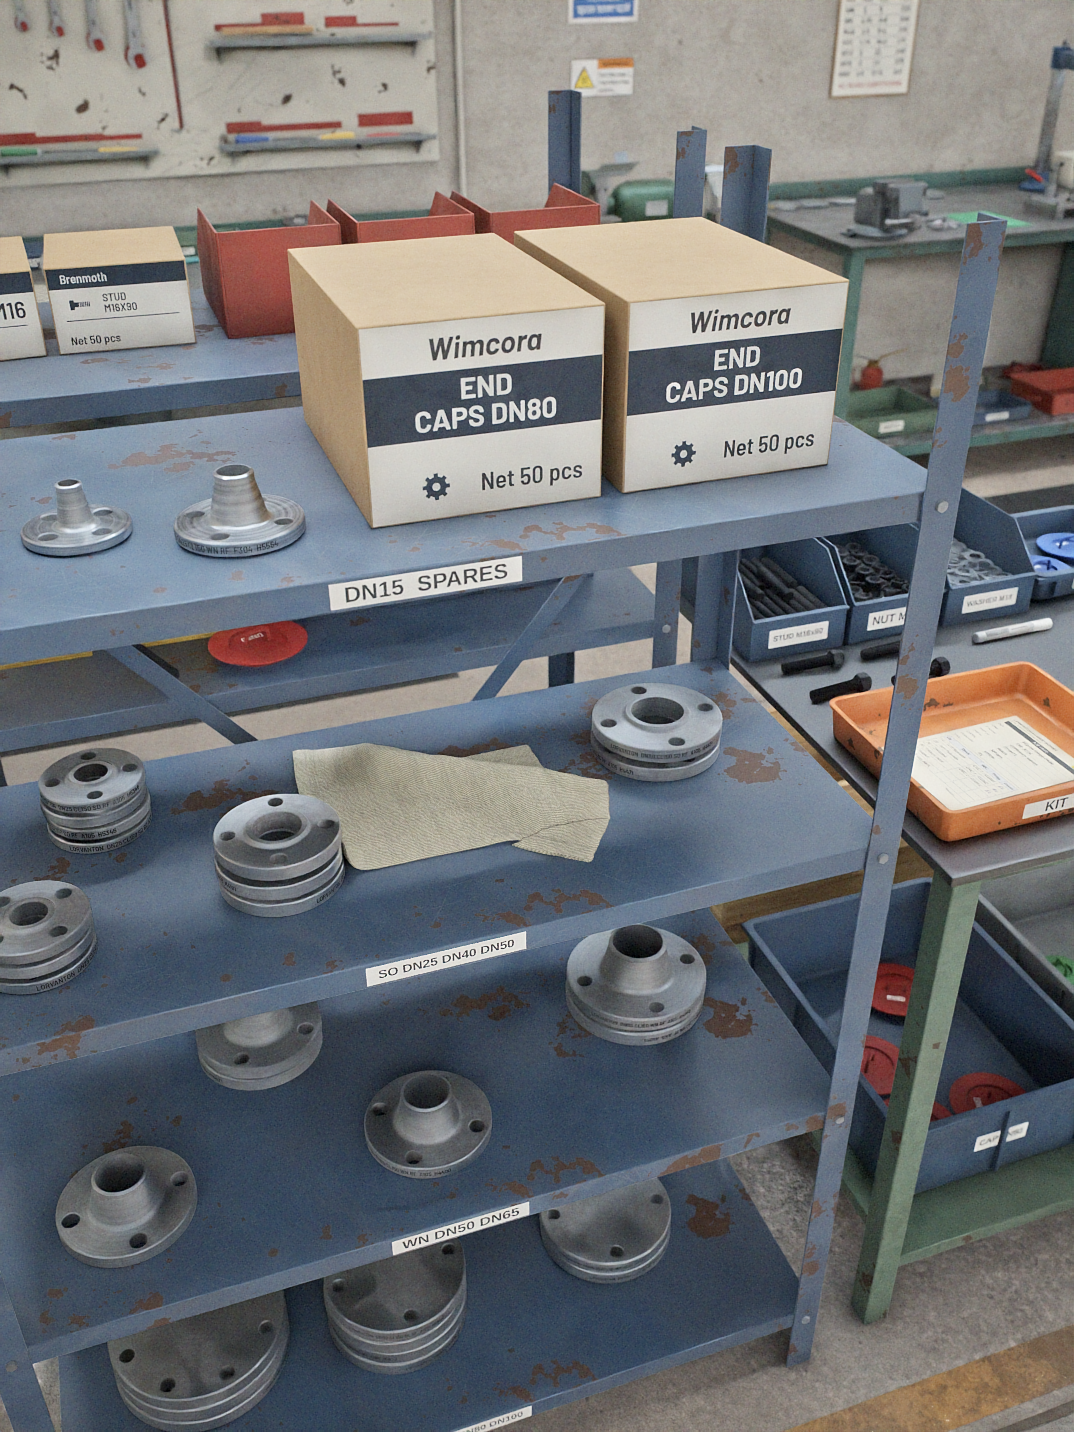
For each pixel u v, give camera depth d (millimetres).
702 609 1705
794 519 1151
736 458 1201
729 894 1357
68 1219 1461
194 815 1449
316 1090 1634
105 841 1385
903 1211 1805
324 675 1714
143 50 3820
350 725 1607
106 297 1545
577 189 1917
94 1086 1642
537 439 1126
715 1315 1809
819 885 2597
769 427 1197
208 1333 1712
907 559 1982
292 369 1509
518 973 1812
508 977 1805
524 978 1804
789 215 4480
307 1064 1602
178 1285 1403
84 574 1043
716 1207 1960
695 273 1173
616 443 1172
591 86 4331
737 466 1206
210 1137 1572
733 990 1781
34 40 3746
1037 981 2208
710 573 1681
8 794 1485
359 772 1503
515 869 1364
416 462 1100
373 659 1749
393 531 1112
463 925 1289
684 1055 1681
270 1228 1463
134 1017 1184
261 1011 1226
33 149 3853
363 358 1041
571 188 1938
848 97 4640
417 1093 1583
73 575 1041
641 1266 1849
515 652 1646
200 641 1795
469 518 1135
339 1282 1755
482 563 1069
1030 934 2464
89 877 1356
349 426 1127
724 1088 1633
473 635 1806
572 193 1766
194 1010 1199
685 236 1307
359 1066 1668
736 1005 1757
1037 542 2160
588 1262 1829
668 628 1849
